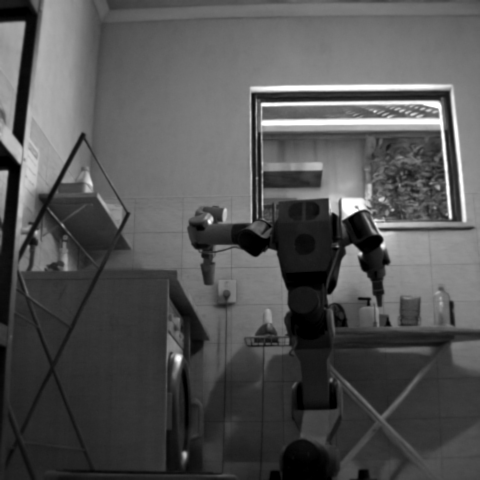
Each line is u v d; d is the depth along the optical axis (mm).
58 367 2504
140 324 2533
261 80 4213
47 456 2422
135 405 2457
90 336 2529
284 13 4318
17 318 2558
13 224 1566
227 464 3638
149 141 4141
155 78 4250
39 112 3206
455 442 3611
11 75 2849
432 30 4256
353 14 4300
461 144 4049
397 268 3872
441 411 3657
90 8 4106
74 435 2438
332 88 4215
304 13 4313
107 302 2559
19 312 2564
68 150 3670
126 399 2464
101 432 2437
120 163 4113
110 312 2549
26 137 1634
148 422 2439
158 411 2448
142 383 2476
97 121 4192
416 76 4177
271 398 3718
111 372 2491
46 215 3297
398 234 3923
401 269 3870
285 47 4266
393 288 3844
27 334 2541
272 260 3917
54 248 3412
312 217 3127
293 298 2797
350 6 4286
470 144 4047
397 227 3900
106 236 3702
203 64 4260
